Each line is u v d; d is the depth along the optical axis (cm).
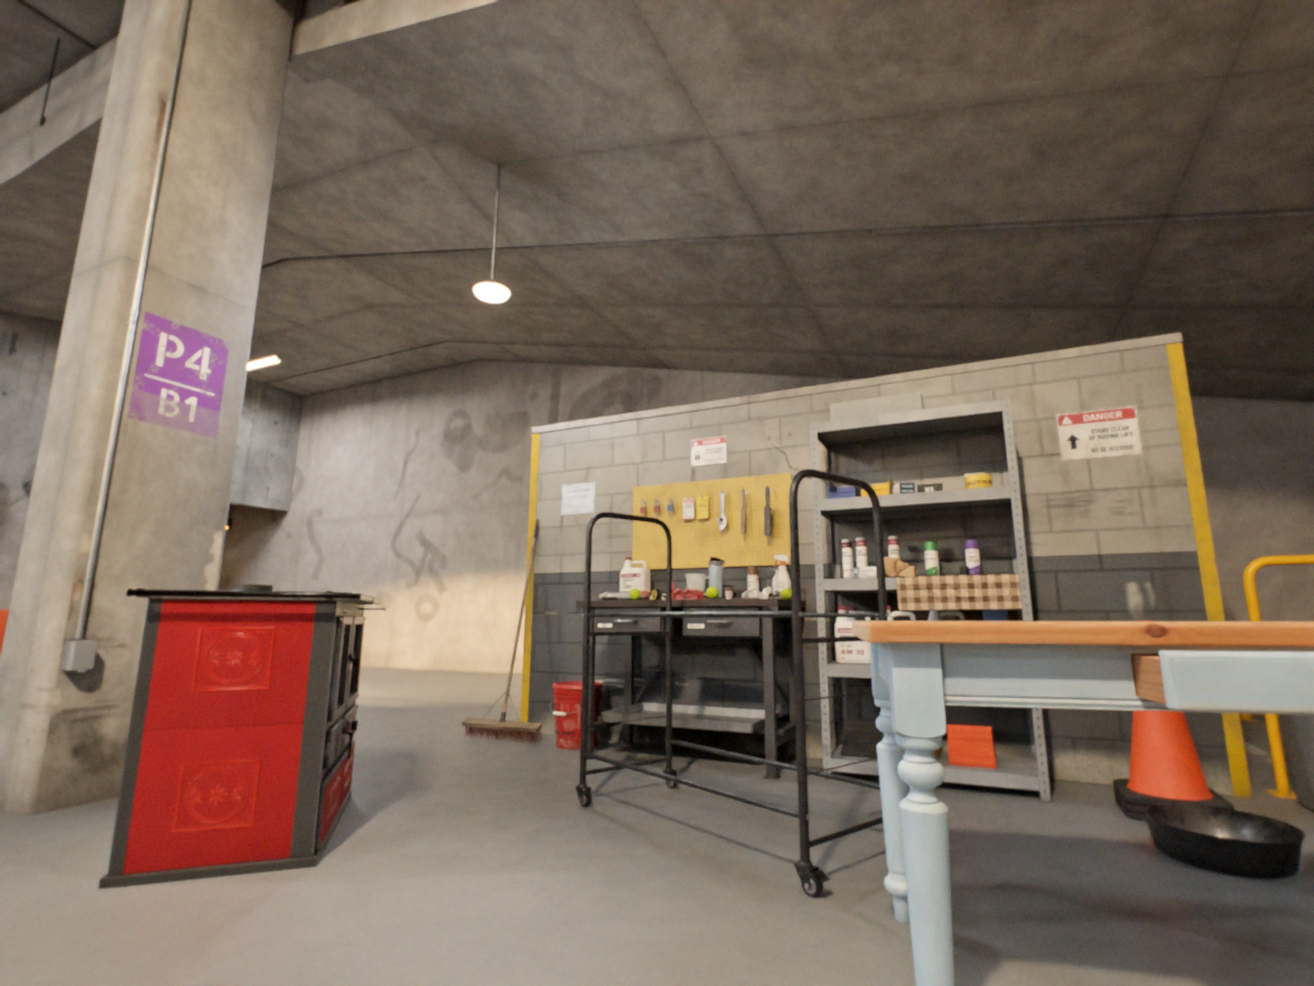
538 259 634.1
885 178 409.2
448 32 357.7
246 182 366.3
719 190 457.8
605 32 336.2
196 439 331.9
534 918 174.1
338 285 834.3
